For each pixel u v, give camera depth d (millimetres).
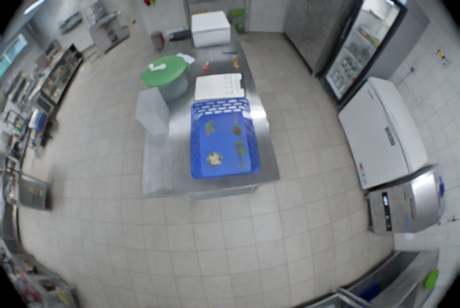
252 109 880
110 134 1853
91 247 1250
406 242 964
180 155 781
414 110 963
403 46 710
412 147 837
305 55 2090
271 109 1959
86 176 1614
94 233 1333
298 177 1636
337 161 1696
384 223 1077
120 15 2282
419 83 778
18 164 1402
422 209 611
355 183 1584
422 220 578
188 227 1450
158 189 716
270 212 1507
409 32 516
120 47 2815
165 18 2136
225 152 783
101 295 971
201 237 1415
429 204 557
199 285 1209
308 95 2067
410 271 501
